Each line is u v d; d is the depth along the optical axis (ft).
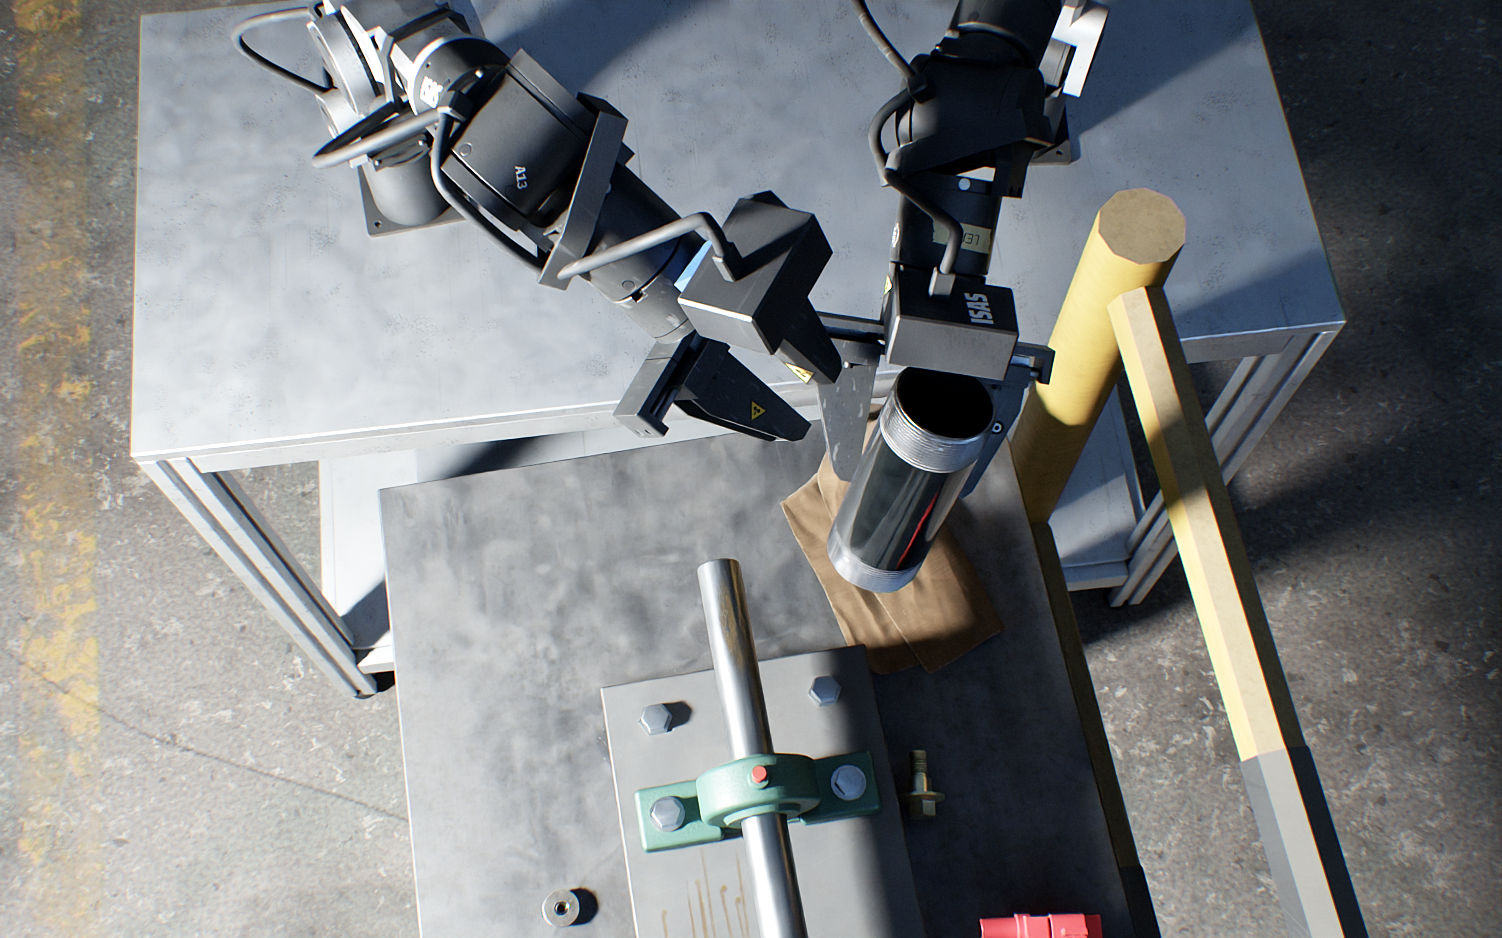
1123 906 3.718
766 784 3.377
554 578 4.022
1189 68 4.751
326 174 4.616
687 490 4.111
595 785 3.825
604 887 3.735
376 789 6.519
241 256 4.514
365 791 6.516
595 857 3.761
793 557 4.042
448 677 3.926
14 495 7.006
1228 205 4.573
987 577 4.021
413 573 4.027
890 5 4.839
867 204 4.576
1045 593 4.005
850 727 3.711
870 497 3.045
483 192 2.565
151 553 6.904
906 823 3.790
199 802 6.500
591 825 3.789
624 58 4.767
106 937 6.300
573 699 3.904
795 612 3.987
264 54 4.774
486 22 4.817
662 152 4.643
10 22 7.960
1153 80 4.735
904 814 3.798
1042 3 3.046
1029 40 3.019
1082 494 6.474
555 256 2.657
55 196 7.580
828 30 4.805
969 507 4.093
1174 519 3.434
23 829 6.459
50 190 7.593
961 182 2.976
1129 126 4.675
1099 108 4.698
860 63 4.759
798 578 4.021
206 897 6.358
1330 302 4.455
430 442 4.449
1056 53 4.204
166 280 4.485
